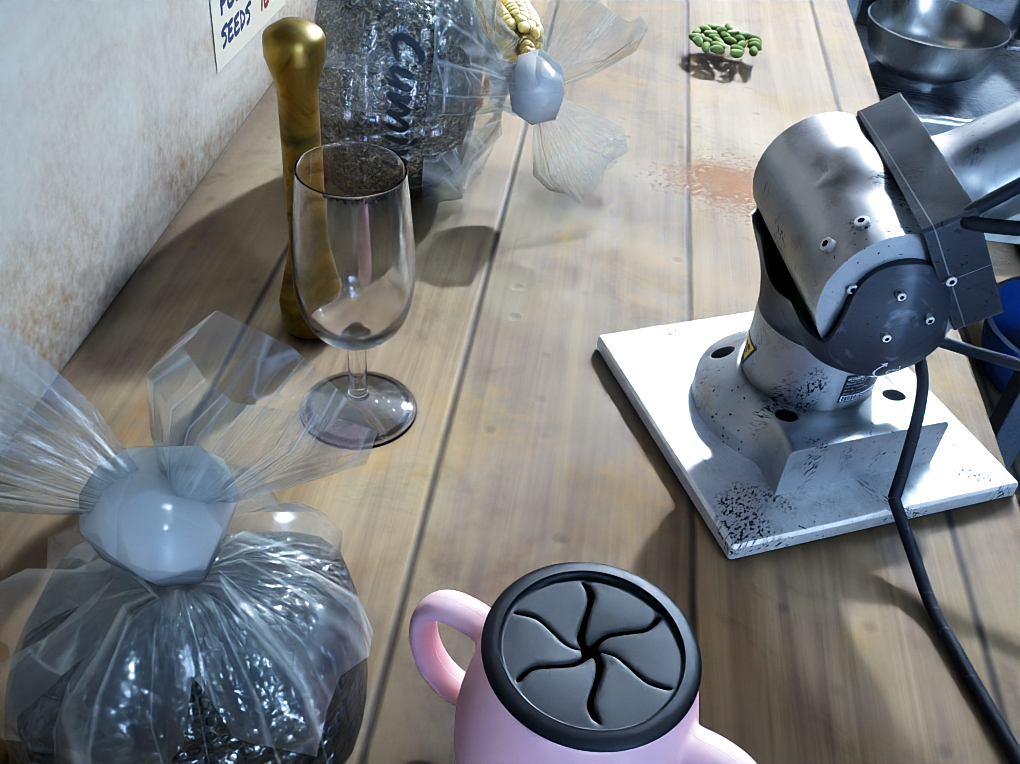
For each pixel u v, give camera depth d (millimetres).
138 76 560
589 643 323
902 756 390
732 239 664
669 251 648
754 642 425
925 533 479
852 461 479
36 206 475
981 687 409
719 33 884
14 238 460
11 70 441
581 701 305
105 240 548
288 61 450
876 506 476
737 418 495
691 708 310
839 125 469
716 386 512
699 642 423
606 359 554
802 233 439
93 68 510
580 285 612
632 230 664
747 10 979
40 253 484
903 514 458
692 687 310
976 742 397
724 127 787
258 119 742
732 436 495
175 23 598
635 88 829
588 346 568
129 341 543
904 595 450
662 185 711
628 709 304
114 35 527
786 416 489
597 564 344
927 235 392
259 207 653
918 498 482
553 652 318
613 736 295
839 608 442
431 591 433
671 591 442
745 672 414
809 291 428
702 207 692
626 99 812
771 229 477
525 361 554
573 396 535
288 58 449
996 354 470
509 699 302
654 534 466
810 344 439
